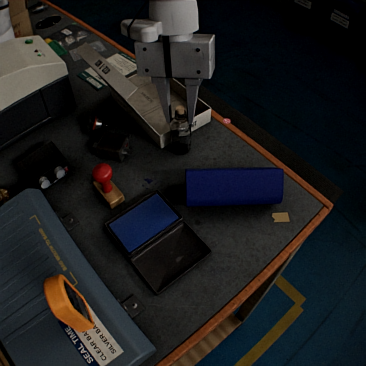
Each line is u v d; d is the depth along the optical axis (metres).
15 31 0.853
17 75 0.532
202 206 0.550
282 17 2.838
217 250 0.502
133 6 2.900
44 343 0.353
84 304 0.377
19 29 0.860
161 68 0.482
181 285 0.467
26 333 0.357
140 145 0.629
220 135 0.650
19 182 0.569
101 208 0.542
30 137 0.640
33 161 0.551
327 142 1.832
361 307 1.246
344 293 1.291
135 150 0.621
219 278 0.475
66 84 0.630
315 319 1.226
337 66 2.353
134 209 0.526
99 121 0.634
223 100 2.019
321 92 2.123
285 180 0.587
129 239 0.494
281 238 0.516
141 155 0.614
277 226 0.529
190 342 0.416
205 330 0.427
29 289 0.396
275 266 0.488
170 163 0.604
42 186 0.534
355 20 2.183
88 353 0.352
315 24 2.603
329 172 1.696
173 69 0.479
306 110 1.996
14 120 0.591
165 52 0.461
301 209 0.550
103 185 0.520
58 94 0.632
